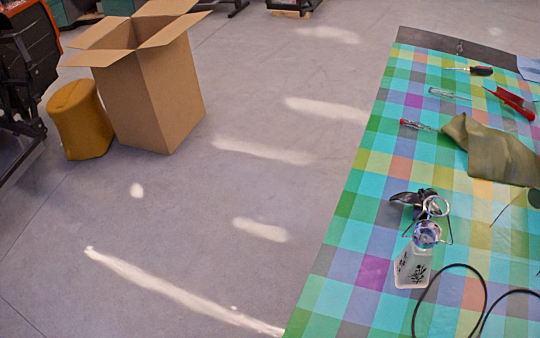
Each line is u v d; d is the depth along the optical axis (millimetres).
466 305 511
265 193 1776
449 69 980
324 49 2750
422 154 767
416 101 904
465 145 751
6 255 1609
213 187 1837
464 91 925
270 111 2233
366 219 665
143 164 2014
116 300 1419
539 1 3795
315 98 2287
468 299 518
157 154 2061
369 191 711
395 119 859
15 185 2021
